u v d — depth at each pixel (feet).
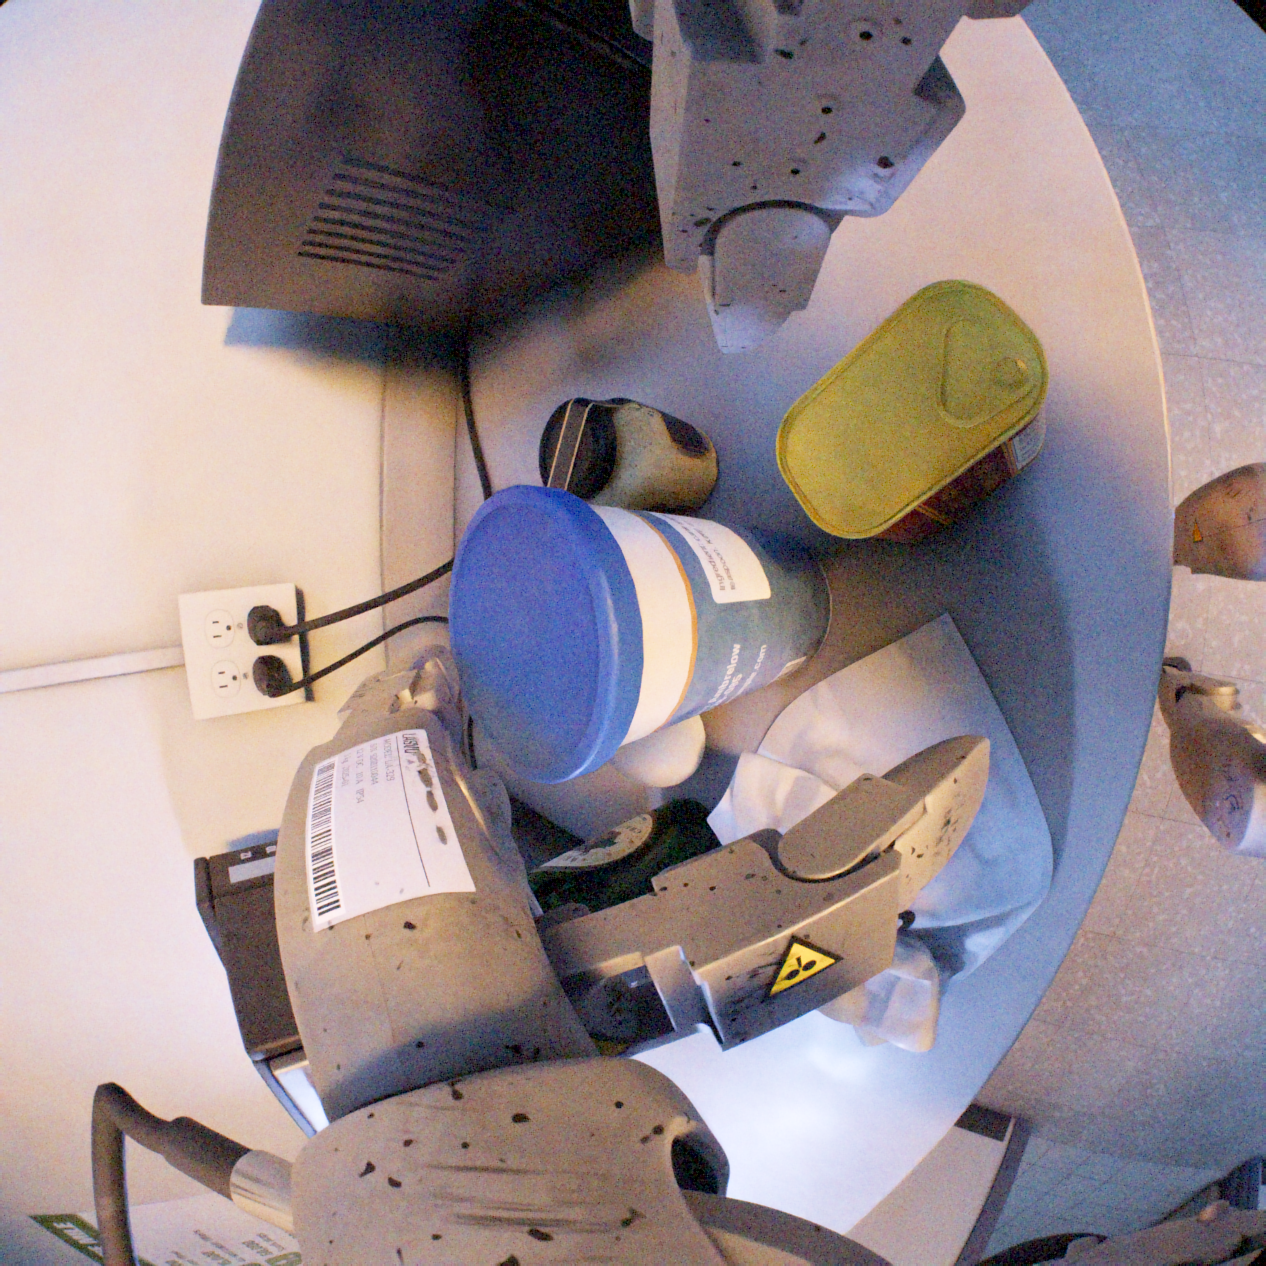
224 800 1.317
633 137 0.591
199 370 1.082
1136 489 0.438
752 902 0.220
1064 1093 2.091
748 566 0.637
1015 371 0.364
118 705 1.050
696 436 0.888
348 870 0.191
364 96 0.409
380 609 1.670
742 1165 1.083
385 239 0.840
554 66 0.417
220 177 0.470
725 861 0.253
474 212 0.794
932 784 0.254
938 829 0.251
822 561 0.825
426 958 0.165
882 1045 0.772
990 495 0.604
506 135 0.569
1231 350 1.209
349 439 1.491
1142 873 2.021
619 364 1.102
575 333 1.198
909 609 0.724
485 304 1.243
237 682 1.245
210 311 1.048
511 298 1.220
